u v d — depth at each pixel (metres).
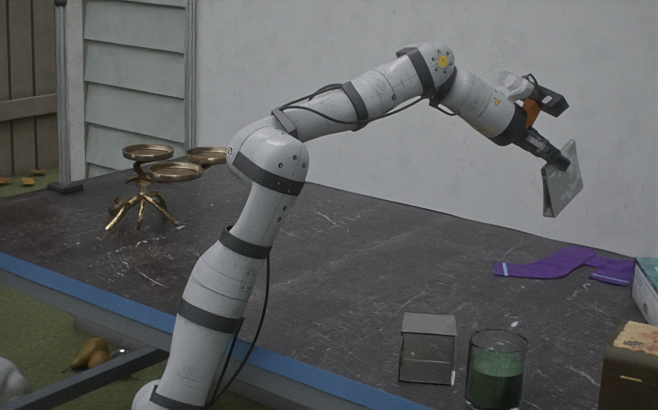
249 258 1.449
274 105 2.503
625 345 1.322
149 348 2.682
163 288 1.752
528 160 2.123
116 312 1.723
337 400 1.473
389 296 1.759
